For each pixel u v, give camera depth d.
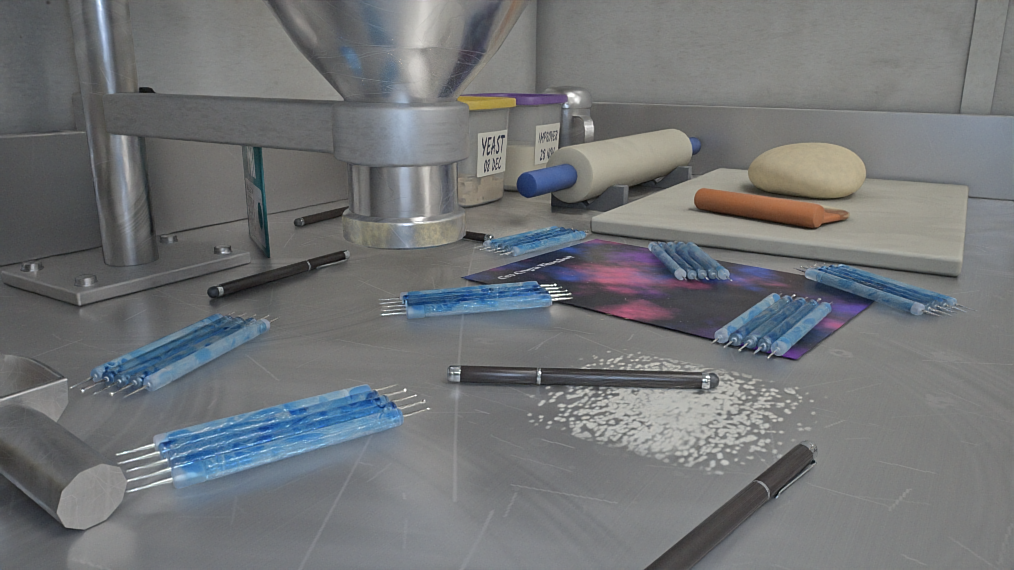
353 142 0.387
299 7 0.351
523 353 0.428
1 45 0.595
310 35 0.362
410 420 0.346
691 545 0.243
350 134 0.388
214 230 0.739
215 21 0.749
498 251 0.642
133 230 0.562
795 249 0.642
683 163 1.021
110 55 0.529
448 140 0.393
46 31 0.621
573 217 0.814
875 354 0.430
